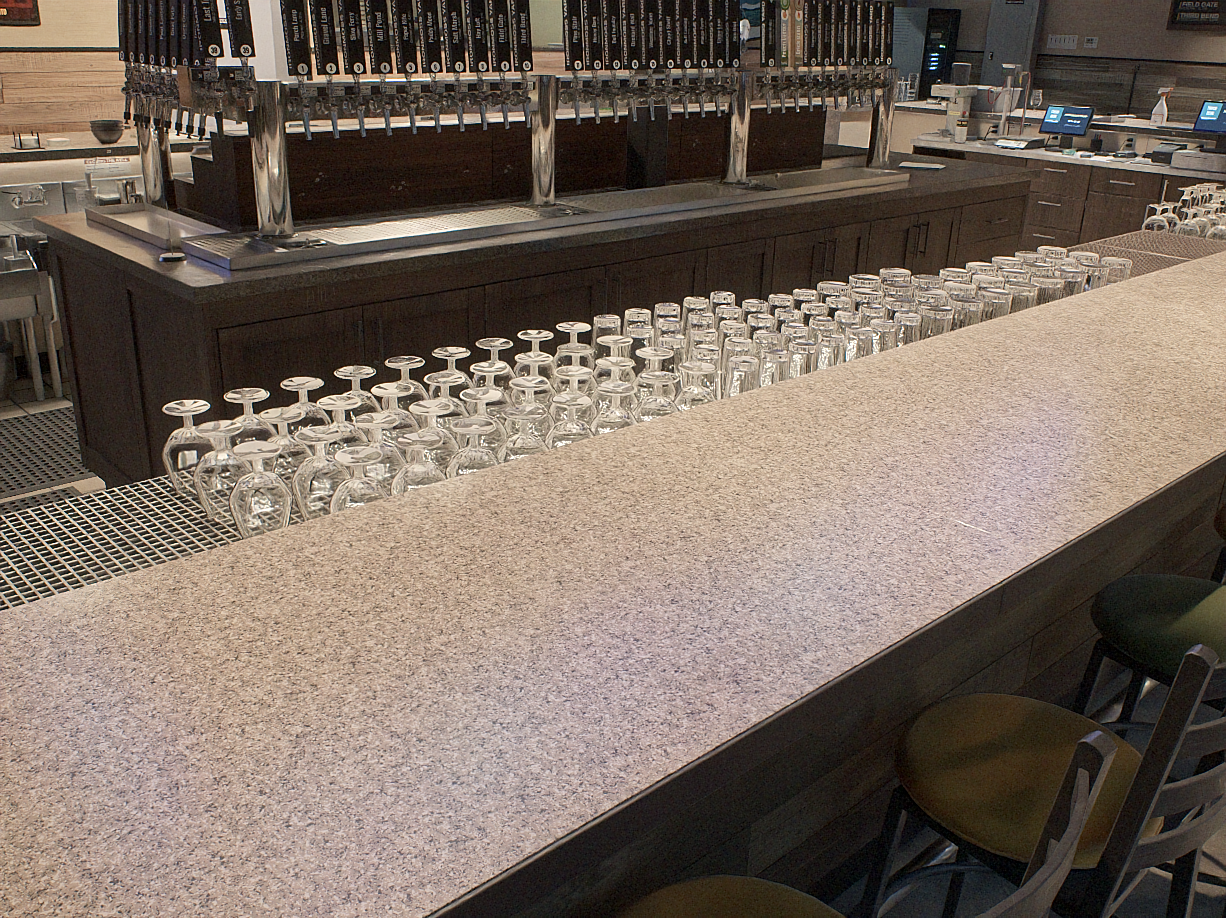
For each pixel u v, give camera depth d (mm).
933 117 9416
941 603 1414
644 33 4247
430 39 3627
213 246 3391
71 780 1051
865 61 5155
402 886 936
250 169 3820
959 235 5642
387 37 3524
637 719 1165
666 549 1536
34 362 5142
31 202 5276
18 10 6539
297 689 1200
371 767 1081
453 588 1417
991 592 1451
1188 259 3711
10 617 1323
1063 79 11217
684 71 4422
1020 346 2545
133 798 1030
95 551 1735
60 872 940
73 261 3800
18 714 1145
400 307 3521
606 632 1327
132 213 4000
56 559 1700
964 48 11907
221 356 3159
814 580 1463
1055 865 1030
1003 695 1957
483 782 1064
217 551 1495
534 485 1730
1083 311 2870
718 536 1578
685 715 1174
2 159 5183
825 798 1959
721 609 1385
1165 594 2316
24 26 6599
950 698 1951
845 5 5021
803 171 5368
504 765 1089
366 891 930
